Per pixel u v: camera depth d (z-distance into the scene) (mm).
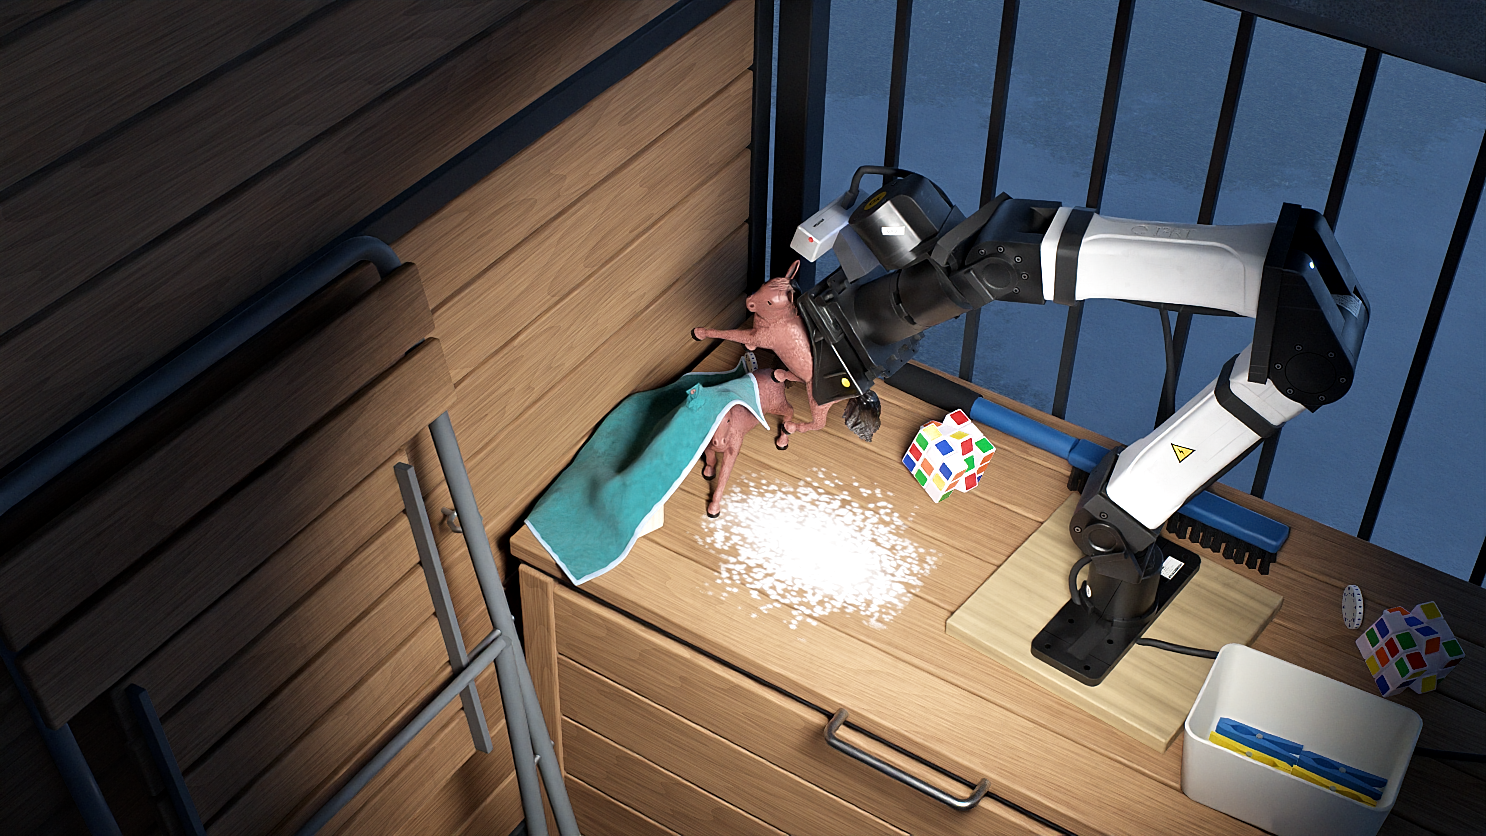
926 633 1724
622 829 1992
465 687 1671
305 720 1522
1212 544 1809
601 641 1822
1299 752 1616
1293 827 1536
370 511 1532
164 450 1325
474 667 1639
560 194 1721
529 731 1760
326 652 1527
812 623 1730
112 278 1279
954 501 1860
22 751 1377
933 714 1650
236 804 1478
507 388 1766
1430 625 1656
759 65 1950
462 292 1647
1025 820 1621
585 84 1683
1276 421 1505
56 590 1270
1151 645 1687
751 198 2053
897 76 1918
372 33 1415
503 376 1752
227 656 1433
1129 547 1632
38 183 1194
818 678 1679
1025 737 1632
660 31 1759
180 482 1342
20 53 1143
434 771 1679
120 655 1324
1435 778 1607
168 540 1353
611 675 1844
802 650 1704
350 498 1509
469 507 1623
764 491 1866
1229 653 1609
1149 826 1562
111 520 1298
